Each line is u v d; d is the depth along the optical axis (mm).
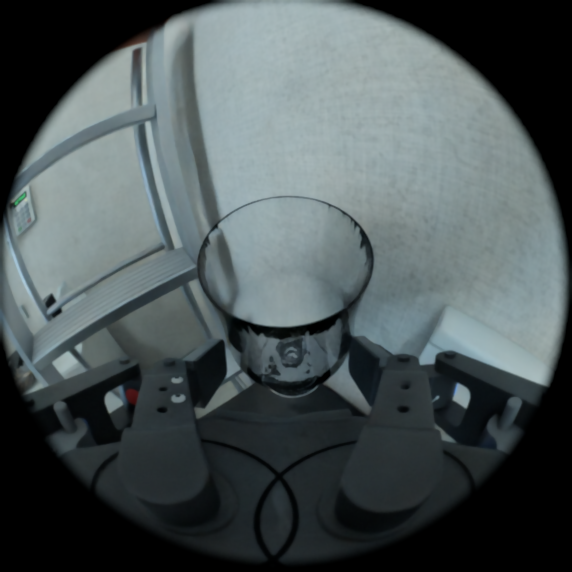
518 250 55
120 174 587
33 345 140
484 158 52
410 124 75
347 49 65
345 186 131
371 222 129
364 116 92
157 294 271
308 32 67
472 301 89
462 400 65
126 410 54
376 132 93
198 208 383
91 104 316
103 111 384
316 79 96
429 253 105
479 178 61
